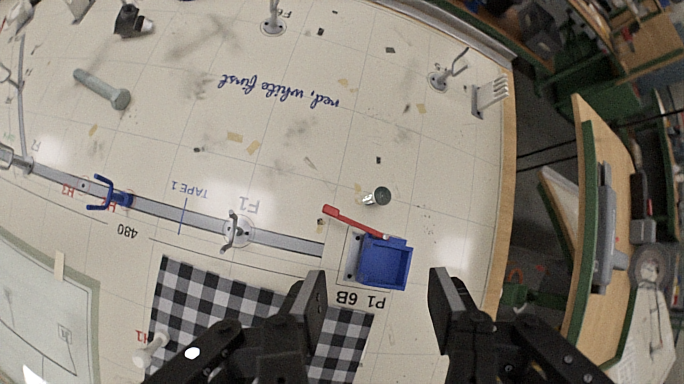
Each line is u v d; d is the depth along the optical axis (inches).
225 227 11.48
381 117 13.76
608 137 13.20
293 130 12.61
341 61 13.57
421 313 13.29
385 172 13.51
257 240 11.77
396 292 13.07
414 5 15.14
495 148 15.57
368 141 13.45
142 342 9.85
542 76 74.39
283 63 12.80
